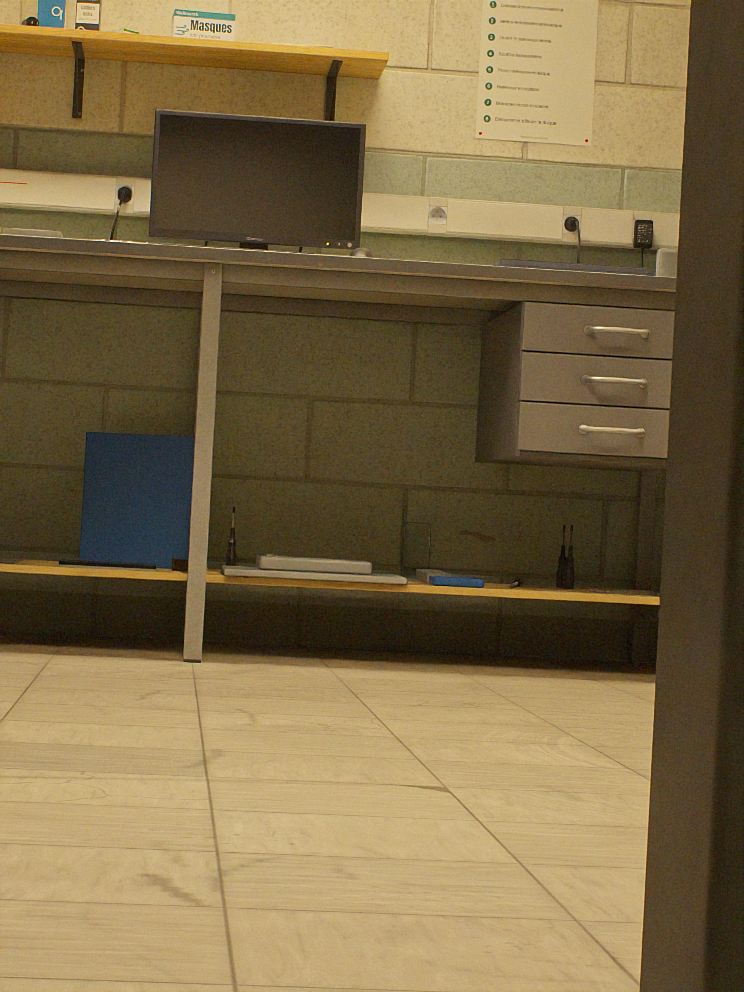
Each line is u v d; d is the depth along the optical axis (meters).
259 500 5.495
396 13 5.535
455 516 5.540
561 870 2.140
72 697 3.754
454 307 5.485
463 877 2.066
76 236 5.458
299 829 2.323
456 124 5.547
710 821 0.286
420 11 5.541
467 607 5.542
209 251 4.737
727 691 0.285
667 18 5.598
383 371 5.527
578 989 1.590
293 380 5.505
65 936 1.684
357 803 2.560
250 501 5.493
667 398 4.859
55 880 1.930
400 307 5.478
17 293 5.391
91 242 4.714
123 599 5.463
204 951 1.655
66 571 4.914
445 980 1.596
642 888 2.057
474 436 5.547
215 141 5.226
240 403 5.493
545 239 5.511
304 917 1.817
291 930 1.757
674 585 0.314
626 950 1.748
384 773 2.877
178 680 4.249
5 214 5.443
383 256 5.528
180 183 5.218
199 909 1.827
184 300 5.429
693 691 0.299
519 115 5.559
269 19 5.505
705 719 0.292
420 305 5.481
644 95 5.592
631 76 5.589
